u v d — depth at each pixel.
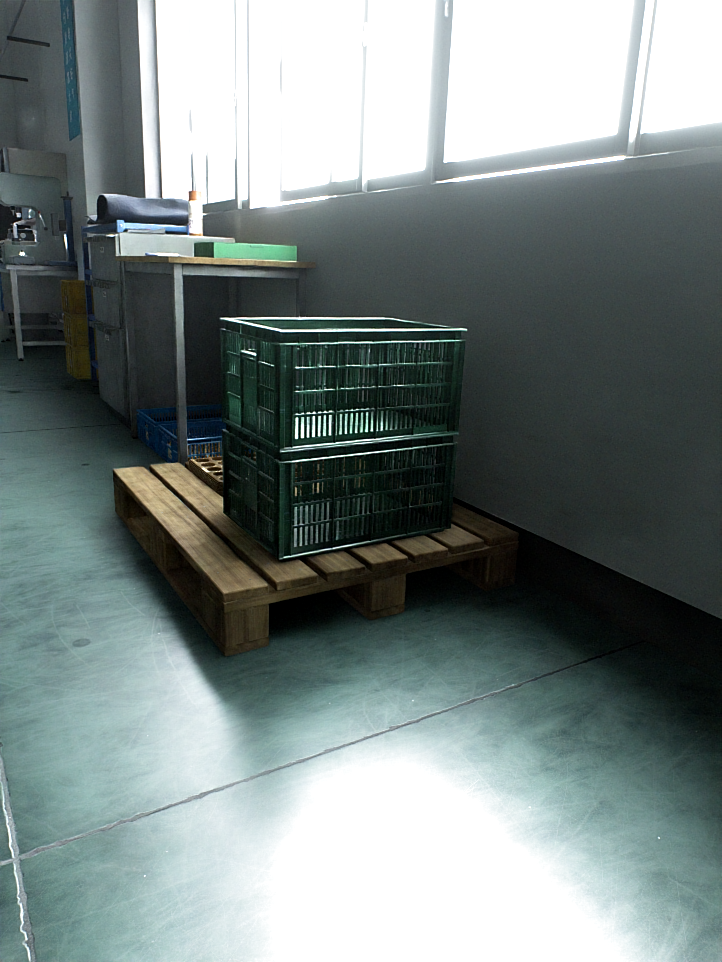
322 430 1.541
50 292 6.355
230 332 1.660
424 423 1.807
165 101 4.463
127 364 3.209
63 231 6.049
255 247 2.556
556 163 1.793
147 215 3.729
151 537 1.887
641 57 1.562
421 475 1.869
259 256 2.572
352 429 1.583
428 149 2.208
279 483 1.513
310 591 1.523
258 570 1.557
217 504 1.943
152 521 1.861
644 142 1.614
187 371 3.360
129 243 3.078
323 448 1.545
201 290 3.292
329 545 1.631
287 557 1.571
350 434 1.581
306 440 1.527
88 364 4.766
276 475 1.536
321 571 1.551
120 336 3.167
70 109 4.940
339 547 1.638
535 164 1.854
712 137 1.476
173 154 4.570
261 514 1.631
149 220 3.754
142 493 2.010
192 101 3.996
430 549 1.686
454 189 2.126
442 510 1.772
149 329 3.218
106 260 3.235
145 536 2.023
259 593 1.460
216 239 3.266
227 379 1.724
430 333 1.620
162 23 4.338
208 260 2.445
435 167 2.209
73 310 4.630
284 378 1.453
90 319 4.512
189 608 1.645
